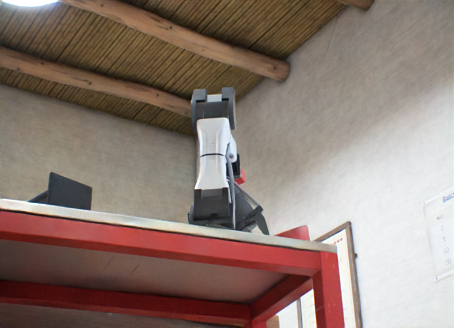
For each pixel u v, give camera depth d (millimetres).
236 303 1591
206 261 1295
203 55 4124
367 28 3828
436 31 3407
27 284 1439
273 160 4275
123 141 4795
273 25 4147
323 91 4022
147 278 1453
